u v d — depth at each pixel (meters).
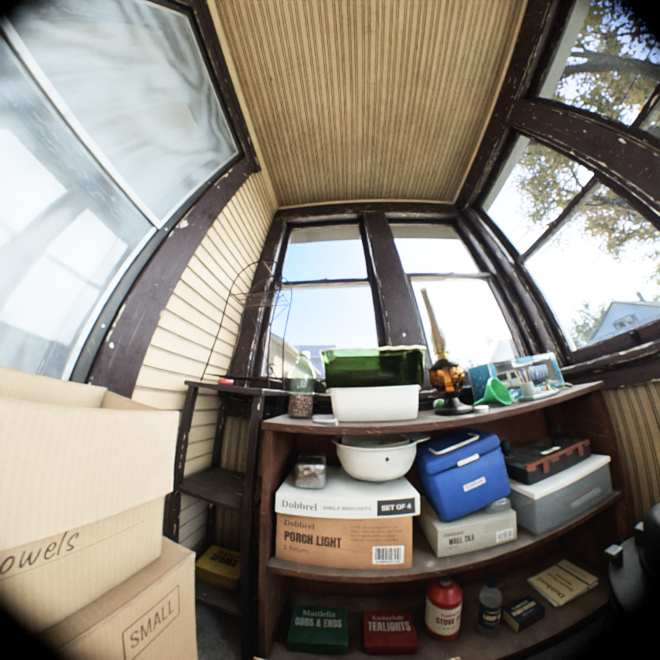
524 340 0.773
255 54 0.562
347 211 1.463
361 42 0.515
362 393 0.486
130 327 0.370
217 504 0.340
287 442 0.515
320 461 0.416
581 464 0.233
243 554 0.266
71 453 0.073
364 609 0.233
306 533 0.294
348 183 1.386
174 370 0.531
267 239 1.383
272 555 0.269
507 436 0.497
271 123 0.954
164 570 0.088
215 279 0.796
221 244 0.831
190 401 0.498
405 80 0.673
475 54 0.437
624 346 0.292
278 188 1.439
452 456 0.362
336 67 0.649
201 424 0.617
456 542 0.237
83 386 0.194
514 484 0.300
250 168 1.013
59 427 0.071
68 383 0.170
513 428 0.506
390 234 1.255
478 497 0.290
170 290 0.512
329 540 0.280
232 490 0.415
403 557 0.233
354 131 1.006
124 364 0.343
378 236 1.254
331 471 0.489
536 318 0.737
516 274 0.870
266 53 0.564
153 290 0.447
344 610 0.220
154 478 0.141
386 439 0.543
